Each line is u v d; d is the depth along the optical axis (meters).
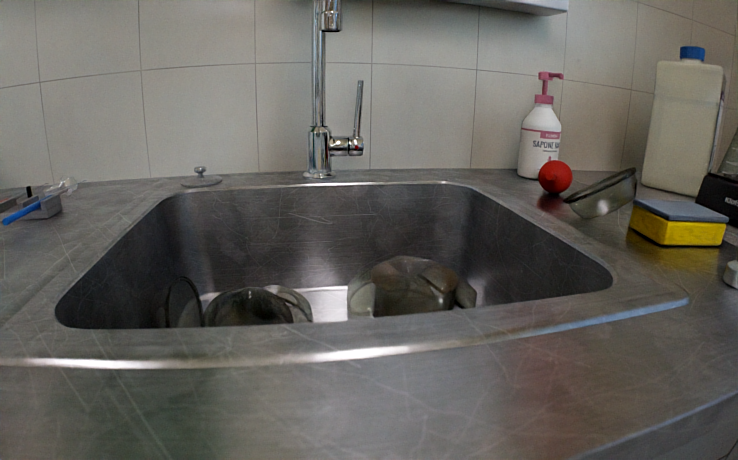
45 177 0.620
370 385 0.192
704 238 0.367
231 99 0.642
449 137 0.729
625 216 0.476
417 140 0.721
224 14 0.591
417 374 0.200
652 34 0.721
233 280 0.612
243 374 0.196
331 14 0.379
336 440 0.158
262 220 0.594
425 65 0.676
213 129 0.653
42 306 0.238
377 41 0.649
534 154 0.656
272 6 0.600
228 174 0.654
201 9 0.581
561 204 0.522
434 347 0.220
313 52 0.565
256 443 0.154
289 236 0.608
